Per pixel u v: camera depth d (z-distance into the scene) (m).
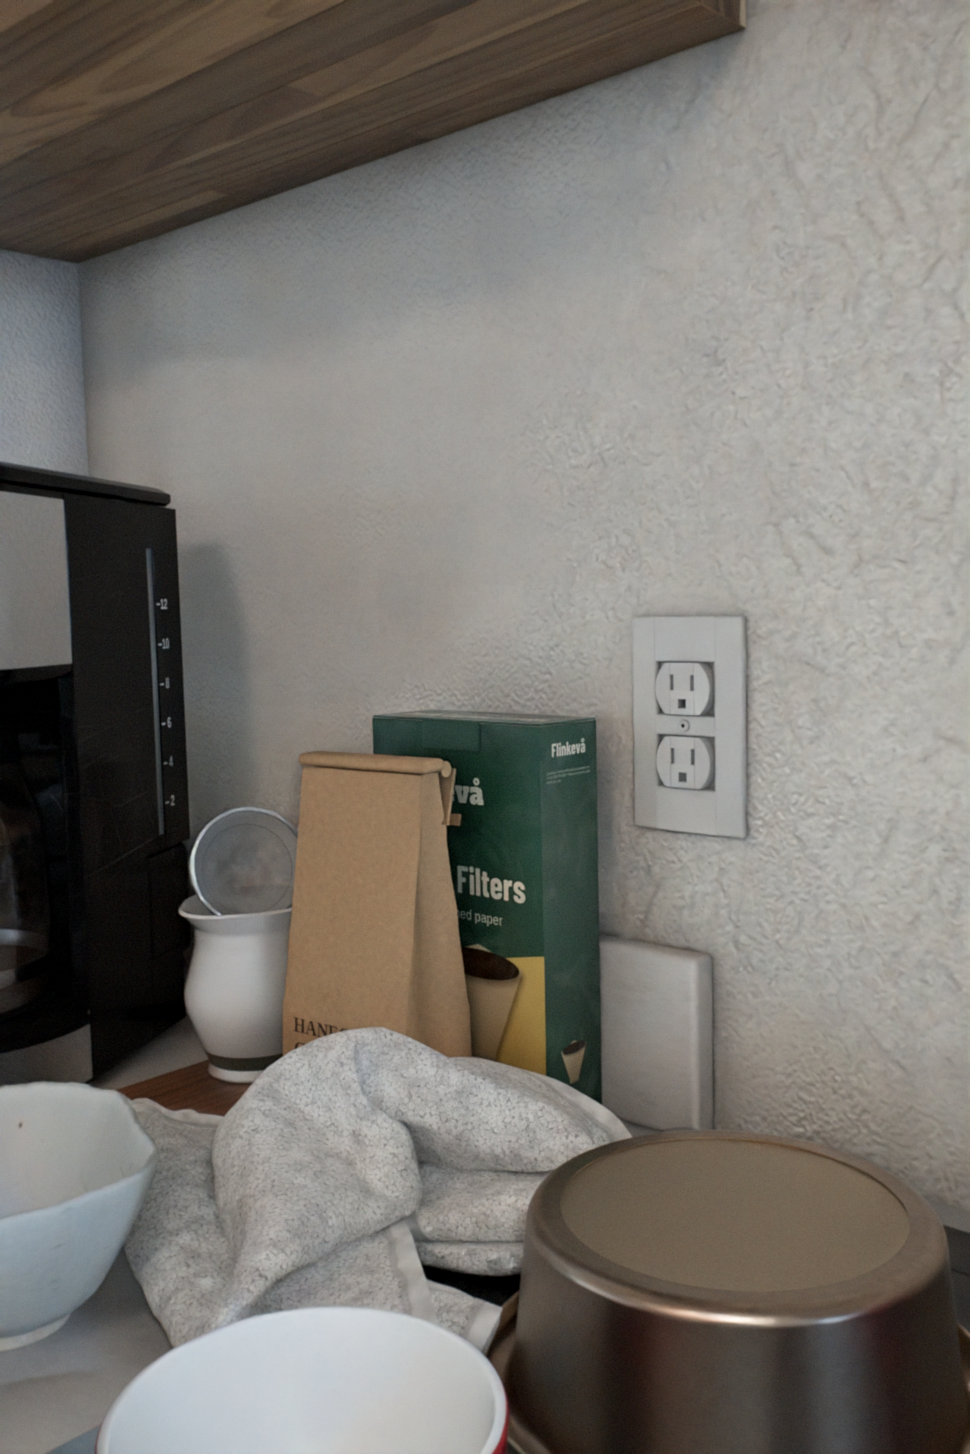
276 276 0.912
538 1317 0.448
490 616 0.807
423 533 0.839
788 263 0.655
